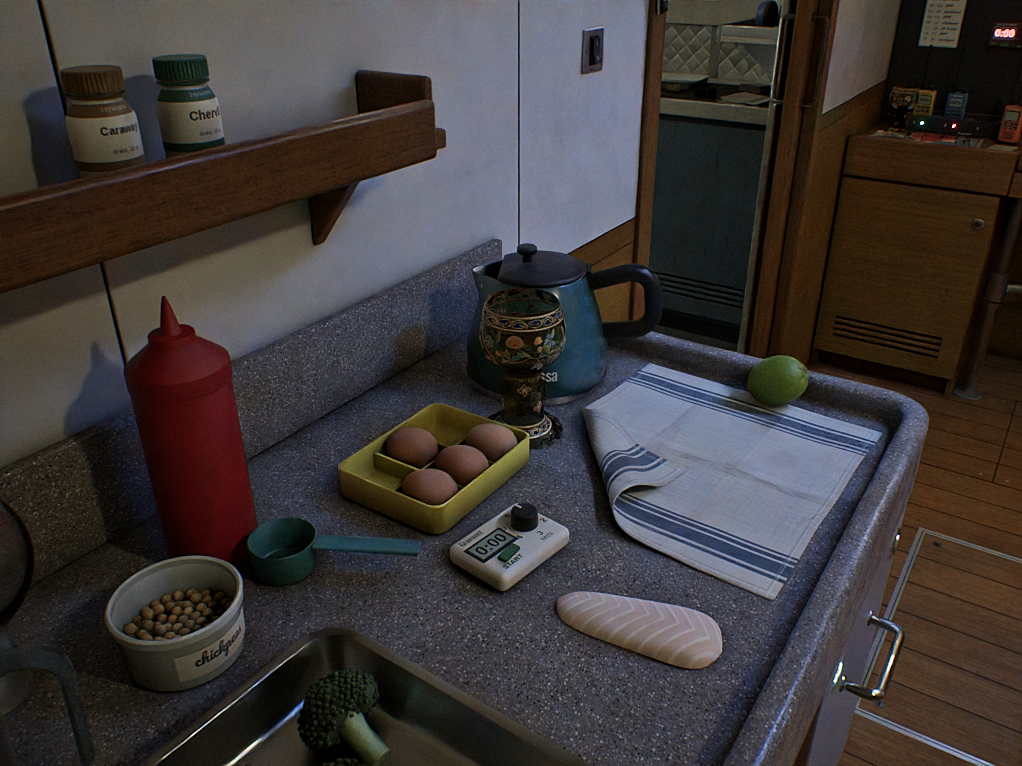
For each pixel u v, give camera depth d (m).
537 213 1.282
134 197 0.593
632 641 0.653
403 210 1.023
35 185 0.655
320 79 0.865
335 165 0.744
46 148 0.655
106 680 0.631
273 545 0.757
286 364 0.903
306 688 0.608
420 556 0.756
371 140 0.774
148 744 0.581
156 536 0.782
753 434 0.936
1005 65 2.829
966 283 2.733
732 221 3.070
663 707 0.607
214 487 0.702
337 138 0.738
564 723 0.595
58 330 0.700
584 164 1.364
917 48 2.949
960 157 2.605
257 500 0.831
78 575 0.735
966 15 2.835
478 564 0.717
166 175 0.609
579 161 1.349
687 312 3.313
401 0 0.932
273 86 0.818
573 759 0.516
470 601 0.704
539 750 0.524
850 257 2.904
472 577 0.731
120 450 0.759
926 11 2.891
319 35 0.849
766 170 2.497
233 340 0.856
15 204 0.528
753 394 0.983
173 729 0.592
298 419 0.940
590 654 0.652
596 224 1.452
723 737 0.584
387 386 1.040
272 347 0.883
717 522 0.796
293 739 0.579
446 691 0.563
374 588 0.719
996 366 3.134
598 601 0.684
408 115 0.807
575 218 1.385
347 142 0.749
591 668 0.640
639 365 1.089
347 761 0.515
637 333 1.020
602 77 1.342
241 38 0.775
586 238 1.434
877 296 2.904
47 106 0.648
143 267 0.750
